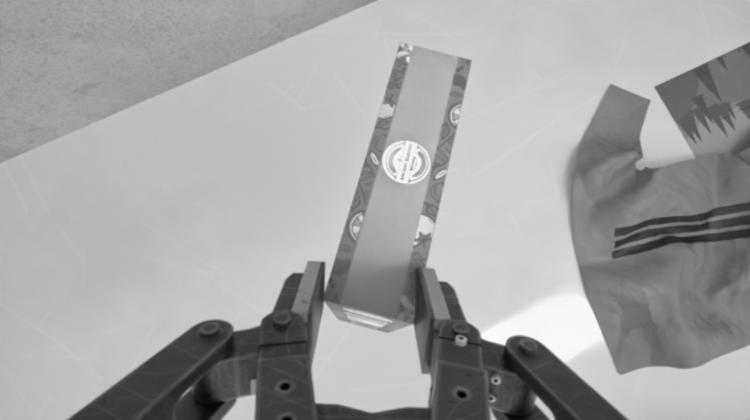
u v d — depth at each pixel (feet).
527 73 1.684
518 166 1.633
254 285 1.575
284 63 1.693
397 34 1.708
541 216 1.606
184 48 3.085
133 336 1.551
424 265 0.526
